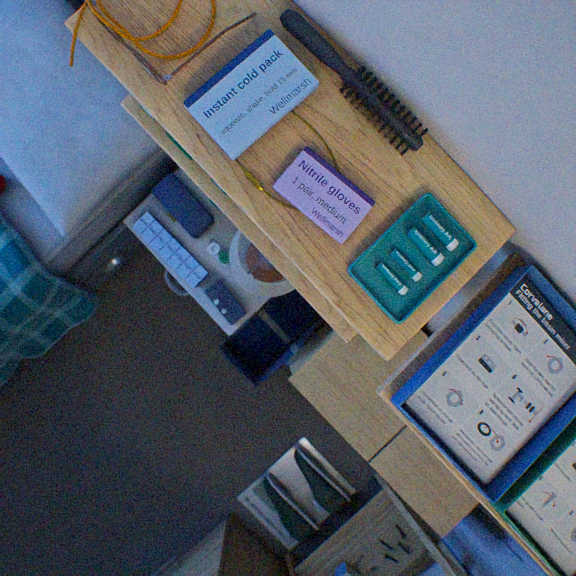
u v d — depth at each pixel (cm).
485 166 60.0
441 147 65.4
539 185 53.5
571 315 65.4
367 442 143.9
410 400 66.6
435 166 64.9
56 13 144.2
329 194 63.3
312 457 202.3
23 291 147.3
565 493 65.8
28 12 143.3
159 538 200.9
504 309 67.2
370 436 144.0
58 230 146.2
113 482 202.3
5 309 147.2
